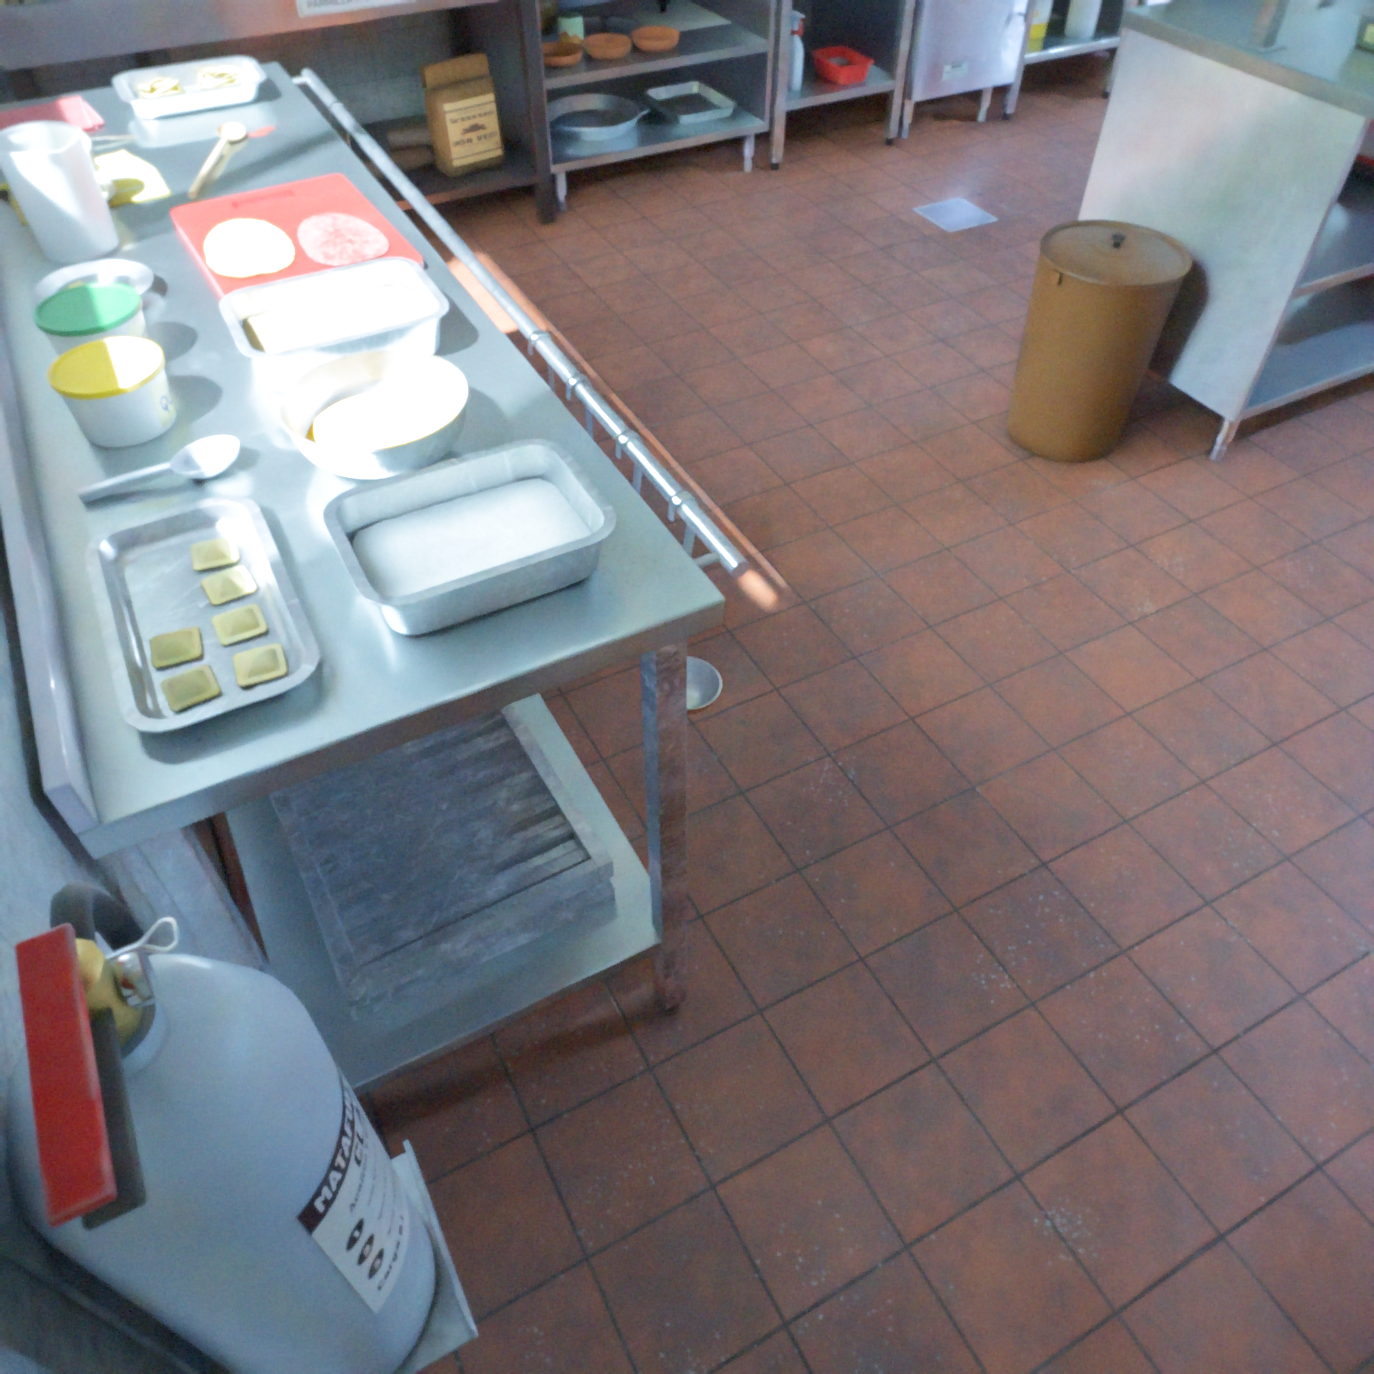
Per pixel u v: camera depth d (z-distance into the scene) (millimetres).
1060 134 4396
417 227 3768
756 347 3201
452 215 3837
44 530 1160
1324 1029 1719
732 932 1837
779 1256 1487
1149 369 3120
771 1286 1461
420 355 1286
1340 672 2271
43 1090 392
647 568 1119
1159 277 2446
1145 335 2531
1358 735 2149
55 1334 526
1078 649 2317
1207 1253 1491
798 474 2757
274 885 1620
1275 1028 1720
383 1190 652
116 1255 481
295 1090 522
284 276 1539
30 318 1482
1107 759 2105
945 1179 1558
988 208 3892
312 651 997
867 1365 1397
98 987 442
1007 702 2209
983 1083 1656
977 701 2211
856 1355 1405
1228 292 2548
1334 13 2500
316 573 1112
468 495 1160
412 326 1357
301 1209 543
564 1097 1639
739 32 3859
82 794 871
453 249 1670
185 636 1029
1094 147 4299
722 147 4288
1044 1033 1713
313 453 1171
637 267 3560
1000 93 4731
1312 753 2117
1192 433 2892
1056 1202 1537
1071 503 2676
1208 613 2397
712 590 1095
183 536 1148
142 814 903
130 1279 506
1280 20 2284
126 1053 465
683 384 3056
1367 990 1766
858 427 2907
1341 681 2253
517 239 3704
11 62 2789
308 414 1261
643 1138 1597
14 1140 476
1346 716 2185
